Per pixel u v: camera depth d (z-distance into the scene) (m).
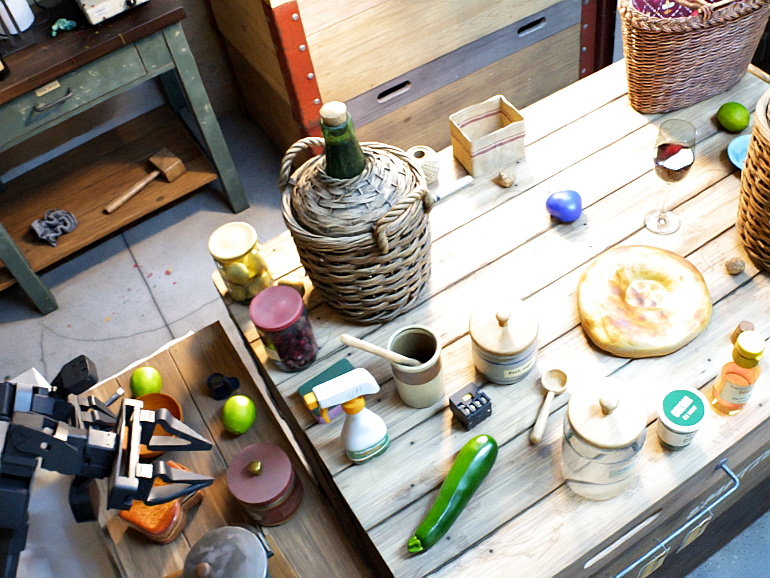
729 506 1.421
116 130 2.897
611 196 1.412
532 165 1.492
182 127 2.841
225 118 3.169
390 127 2.577
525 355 1.139
